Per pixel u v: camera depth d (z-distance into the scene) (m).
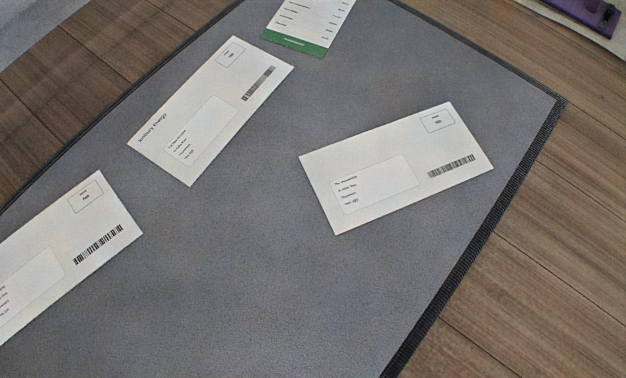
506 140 0.554
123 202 0.504
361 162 0.532
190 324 0.446
